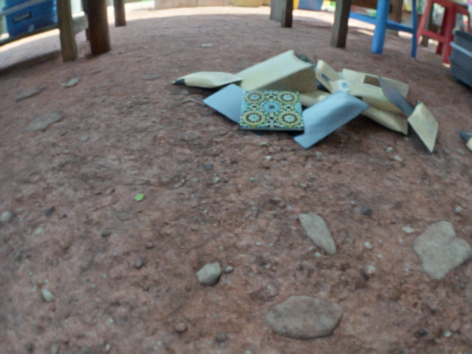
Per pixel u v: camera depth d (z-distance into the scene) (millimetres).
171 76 717
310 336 203
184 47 1032
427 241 276
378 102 500
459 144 491
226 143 443
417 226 301
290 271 259
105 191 345
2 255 245
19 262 242
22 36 842
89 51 1070
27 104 608
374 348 190
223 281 250
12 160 398
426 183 376
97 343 191
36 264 245
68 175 368
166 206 327
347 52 1120
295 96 518
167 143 441
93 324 204
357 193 353
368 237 292
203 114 528
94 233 288
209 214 318
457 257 251
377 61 1036
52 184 351
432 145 447
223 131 475
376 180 380
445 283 231
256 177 376
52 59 1039
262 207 329
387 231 299
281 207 331
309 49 1094
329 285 245
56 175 367
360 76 617
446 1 1195
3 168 380
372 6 1988
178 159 406
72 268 247
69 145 436
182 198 339
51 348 175
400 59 1164
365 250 278
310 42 1227
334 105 480
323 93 575
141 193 343
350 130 499
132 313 217
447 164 421
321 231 295
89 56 1005
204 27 1520
